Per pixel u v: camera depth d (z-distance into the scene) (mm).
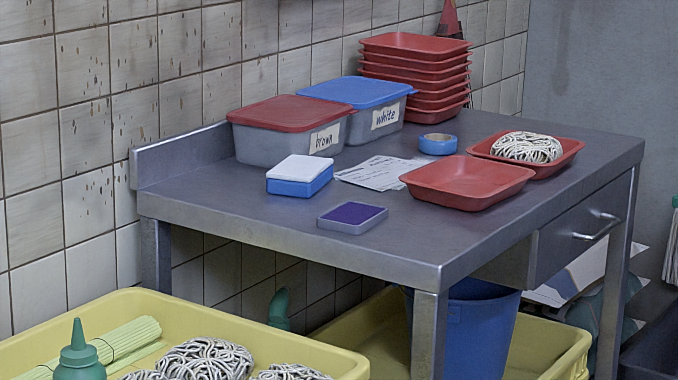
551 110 2828
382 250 1471
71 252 1620
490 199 1622
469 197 1591
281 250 1555
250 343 1554
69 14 1532
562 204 1741
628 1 2658
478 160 1765
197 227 1628
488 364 1993
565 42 2765
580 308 2444
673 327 2697
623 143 1998
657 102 2679
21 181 1516
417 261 1441
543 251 1717
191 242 1847
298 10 1976
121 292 1640
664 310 2794
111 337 1564
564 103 2805
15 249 1530
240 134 1794
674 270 2667
